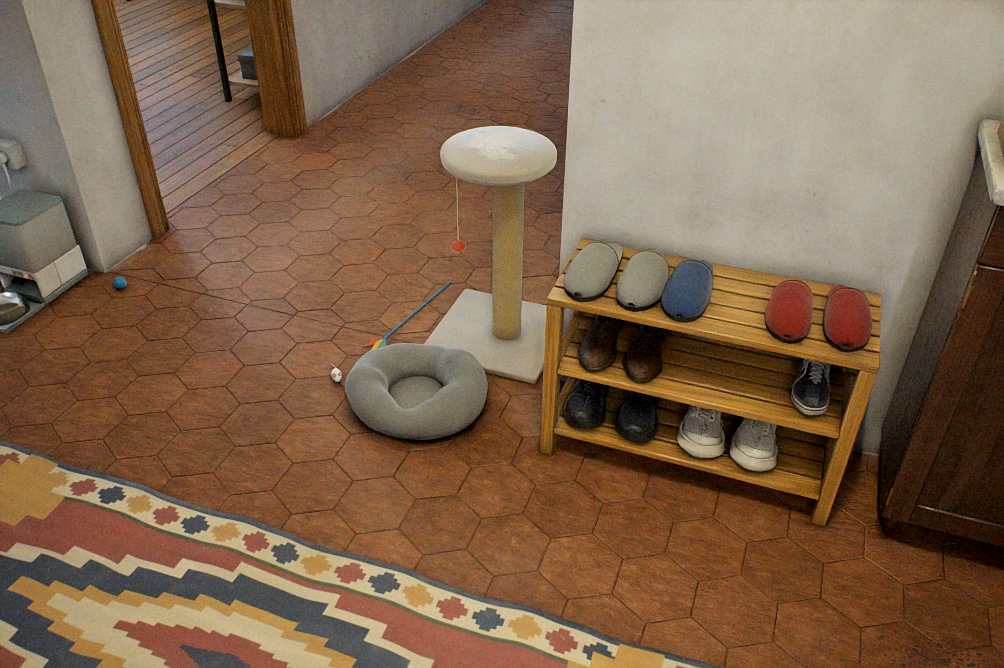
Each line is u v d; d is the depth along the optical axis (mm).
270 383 2545
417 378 2509
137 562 2004
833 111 1869
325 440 2351
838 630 1879
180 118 4150
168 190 3539
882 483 2067
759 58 1862
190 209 3409
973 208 1741
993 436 1799
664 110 2000
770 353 2187
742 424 2171
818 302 2018
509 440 2357
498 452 2320
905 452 1891
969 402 1775
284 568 1992
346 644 1835
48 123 2718
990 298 1632
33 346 2680
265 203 3454
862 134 1875
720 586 1971
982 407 1771
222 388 2524
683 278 1982
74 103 2741
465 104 4322
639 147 2072
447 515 2138
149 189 3118
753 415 2004
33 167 2855
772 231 2073
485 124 4119
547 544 2069
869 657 1827
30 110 2714
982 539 1945
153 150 3853
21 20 2522
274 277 3012
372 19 4434
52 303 2872
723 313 1978
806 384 2017
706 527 2113
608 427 2264
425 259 3118
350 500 2175
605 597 1945
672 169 2074
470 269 3064
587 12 1936
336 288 2958
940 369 1750
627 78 1988
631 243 2226
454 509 2155
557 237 3253
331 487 2210
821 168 1947
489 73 4689
